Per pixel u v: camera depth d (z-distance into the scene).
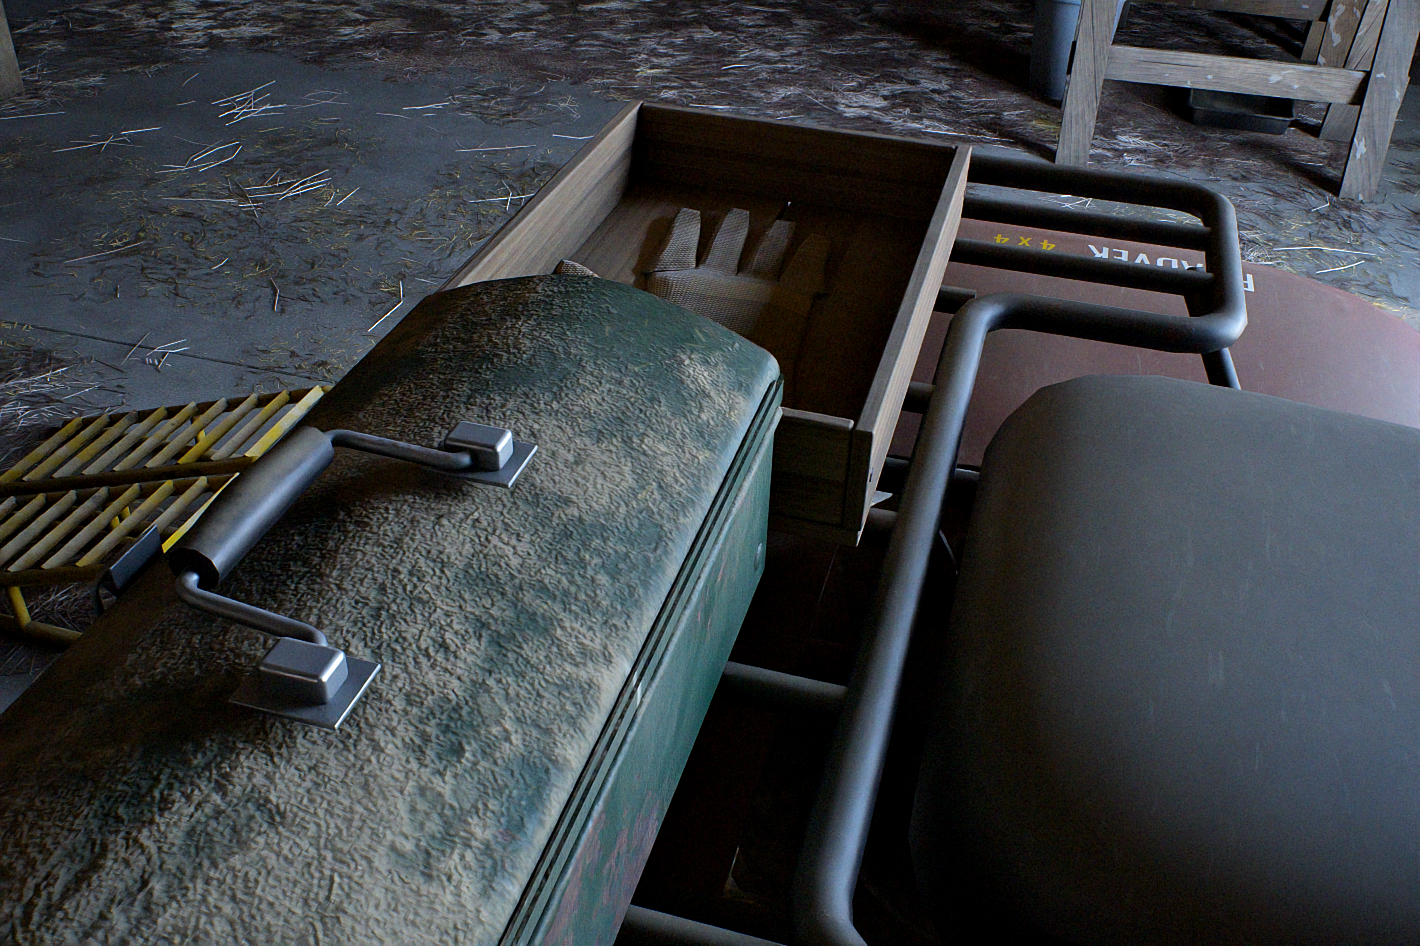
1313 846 0.433
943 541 1.079
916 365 0.862
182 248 2.782
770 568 0.694
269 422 2.242
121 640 0.345
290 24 4.089
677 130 0.840
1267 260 2.892
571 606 0.362
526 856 0.303
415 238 2.856
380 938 0.275
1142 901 0.428
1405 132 3.593
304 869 0.280
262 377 2.362
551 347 0.453
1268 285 0.977
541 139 3.360
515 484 0.392
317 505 0.382
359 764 0.303
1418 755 0.462
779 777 1.167
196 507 2.039
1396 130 3.597
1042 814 0.449
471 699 0.327
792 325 0.697
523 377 0.436
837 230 0.814
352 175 3.132
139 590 0.369
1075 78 3.246
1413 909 0.421
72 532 1.950
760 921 0.506
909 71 3.884
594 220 0.795
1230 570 0.535
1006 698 0.483
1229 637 0.502
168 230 2.853
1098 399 0.649
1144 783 0.449
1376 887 0.424
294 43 3.938
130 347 2.436
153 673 0.326
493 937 0.287
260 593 0.347
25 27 3.983
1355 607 0.523
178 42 3.919
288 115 3.448
